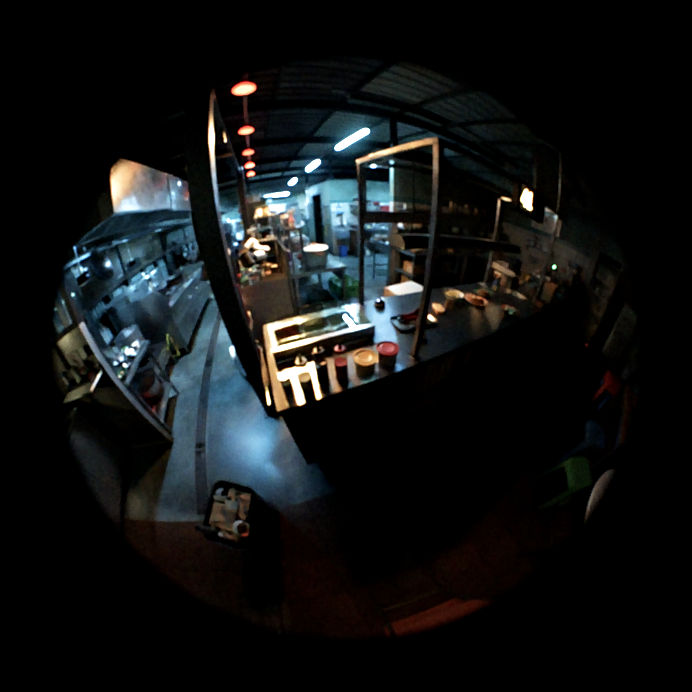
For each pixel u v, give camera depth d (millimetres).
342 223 5605
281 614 486
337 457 1512
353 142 3333
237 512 784
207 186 680
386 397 1138
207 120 423
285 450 1554
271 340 1233
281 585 687
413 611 499
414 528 1024
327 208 5489
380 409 1195
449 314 1425
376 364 1044
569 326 2953
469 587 553
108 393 895
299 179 8174
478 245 1152
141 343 1469
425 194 2885
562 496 672
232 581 632
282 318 2593
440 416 1753
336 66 714
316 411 964
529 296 1787
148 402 1489
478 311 1470
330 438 1181
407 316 1362
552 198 1134
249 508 825
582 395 1591
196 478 1251
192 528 892
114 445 1018
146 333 2056
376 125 2426
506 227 3797
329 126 2583
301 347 1077
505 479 1165
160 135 887
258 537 759
